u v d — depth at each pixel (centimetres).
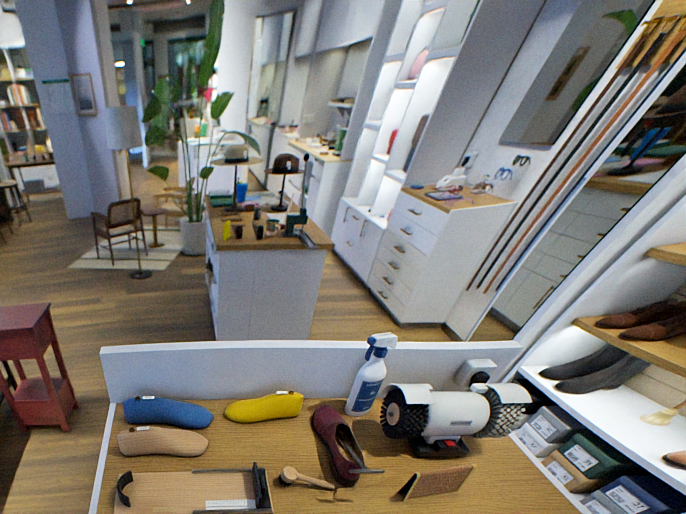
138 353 97.8
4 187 579.5
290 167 231.1
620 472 160.8
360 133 376.8
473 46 239.8
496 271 247.2
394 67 325.7
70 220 621.0
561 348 186.6
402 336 299.2
